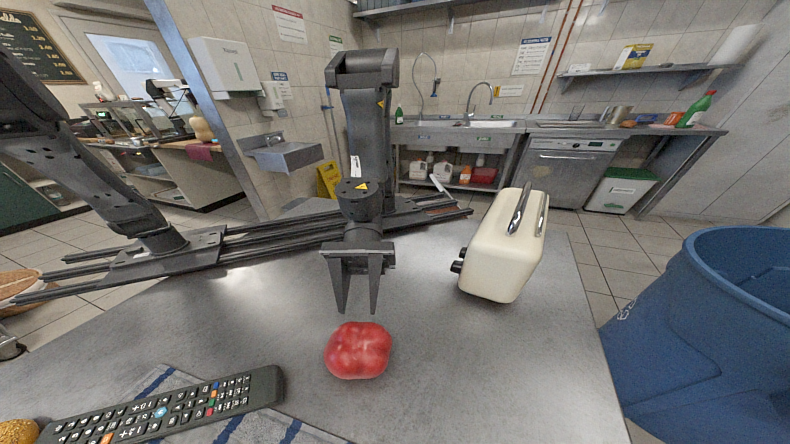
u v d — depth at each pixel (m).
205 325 0.373
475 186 2.444
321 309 0.391
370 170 0.400
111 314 0.400
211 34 1.286
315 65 1.978
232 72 1.317
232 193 2.732
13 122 0.243
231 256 0.502
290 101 1.856
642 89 1.930
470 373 0.295
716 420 0.634
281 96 1.765
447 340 0.334
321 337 0.346
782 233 0.719
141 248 0.509
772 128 1.541
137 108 1.851
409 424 0.252
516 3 1.877
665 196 1.994
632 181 1.928
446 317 0.368
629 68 1.700
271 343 0.341
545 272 0.446
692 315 0.607
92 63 2.690
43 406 0.282
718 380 0.582
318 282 0.447
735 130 1.606
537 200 0.416
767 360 0.500
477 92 2.356
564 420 0.250
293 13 1.673
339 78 0.318
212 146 1.647
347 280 0.356
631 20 1.726
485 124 2.361
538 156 1.992
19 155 0.266
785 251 0.742
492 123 2.333
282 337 0.349
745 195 1.804
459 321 0.361
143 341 0.353
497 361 0.306
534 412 0.257
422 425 0.251
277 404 0.274
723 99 1.633
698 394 0.628
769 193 1.748
